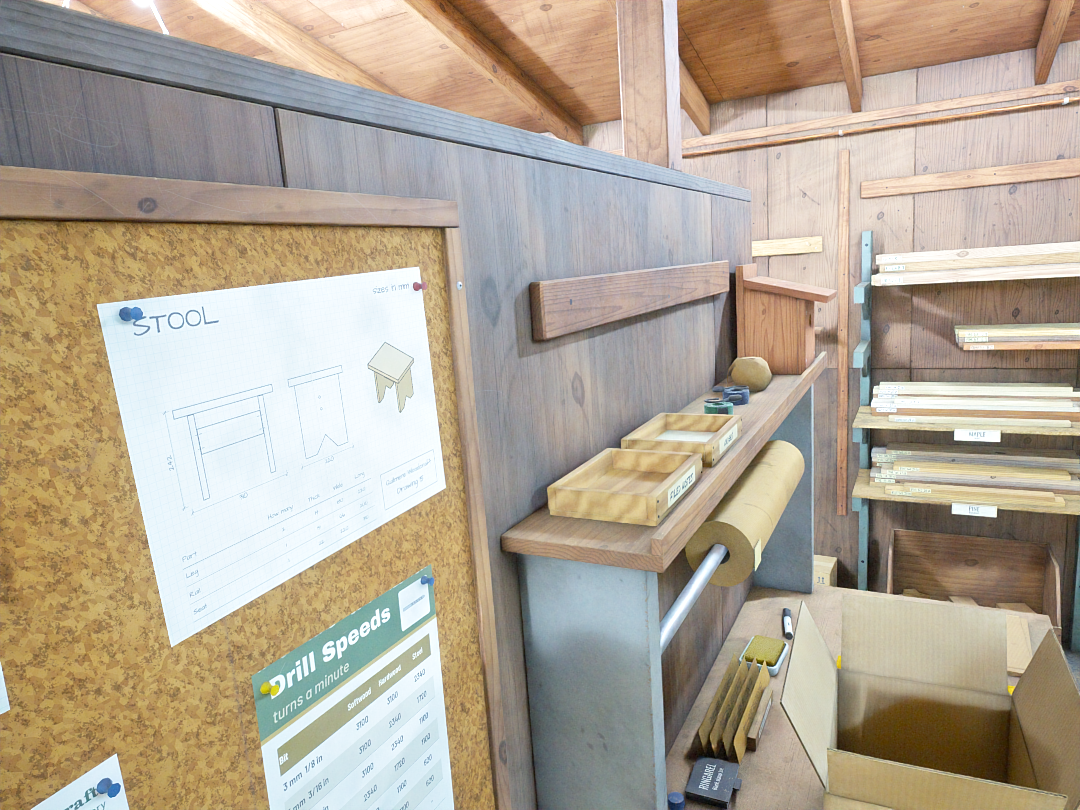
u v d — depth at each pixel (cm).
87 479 39.9
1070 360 298.4
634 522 81.7
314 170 55.7
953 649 114.5
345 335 57.3
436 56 311.0
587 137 376.0
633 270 116.8
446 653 70.8
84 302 39.5
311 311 54.1
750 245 193.8
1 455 36.1
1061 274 258.4
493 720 77.8
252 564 49.8
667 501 83.4
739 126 340.4
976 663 112.8
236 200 47.3
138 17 290.2
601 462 97.9
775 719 146.8
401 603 64.3
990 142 296.6
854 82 290.3
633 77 133.0
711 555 125.2
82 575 39.8
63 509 38.8
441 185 70.2
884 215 319.6
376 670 61.6
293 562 53.1
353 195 56.9
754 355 173.5
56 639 38.7
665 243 130.7
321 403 55.2
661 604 133.7
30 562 37.4
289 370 52.3
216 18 288.5
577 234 97.8
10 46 37.1
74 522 39.3
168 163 45.0
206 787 47.1
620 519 82.4
